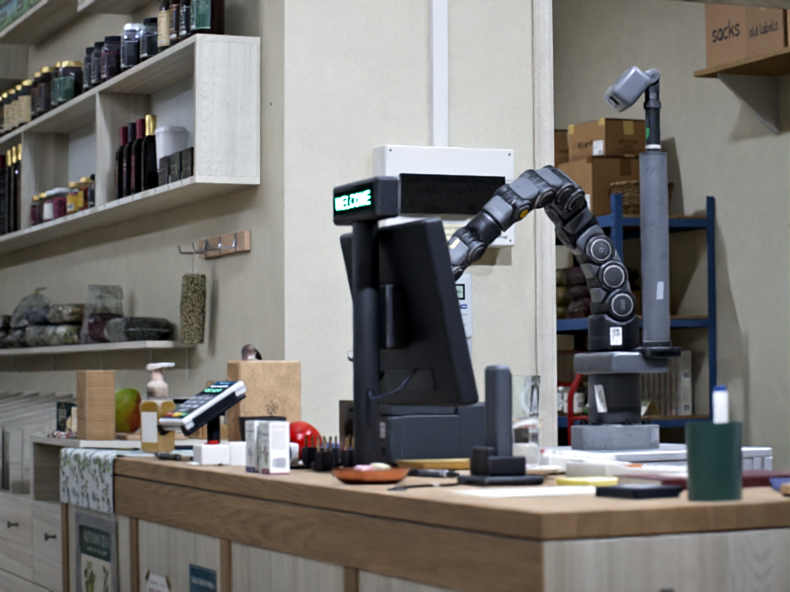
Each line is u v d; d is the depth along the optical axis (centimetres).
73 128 714.0
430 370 332.0
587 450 404.5
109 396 515.1
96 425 513.1
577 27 990.0
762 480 286.2
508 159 535.5
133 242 646.5
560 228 411.0
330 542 304.2
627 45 944.8
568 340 985.5
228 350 556.2
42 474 559.2
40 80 703.8
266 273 530.0
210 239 568.1
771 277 828.6
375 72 532.8
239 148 535.3
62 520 456.7
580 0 988.3
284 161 520.7
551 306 543.8
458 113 540.7
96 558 428.7
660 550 248.4
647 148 409.0
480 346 536.0
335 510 306.2
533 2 551.3
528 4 551.9
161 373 436.9
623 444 403.0
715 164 871.4
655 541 248.3
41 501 550.6
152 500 390.4
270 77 532.8
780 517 255.4
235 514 344.7
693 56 891.3
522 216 392.5
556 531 243.4
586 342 969.0
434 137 534.5
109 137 625.4
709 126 877.1
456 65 541.9
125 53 604.1
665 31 913.9
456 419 371.4
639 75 406.0
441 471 329.0
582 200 406.4
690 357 875.5
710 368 861.6
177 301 600.8
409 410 368.7
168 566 381.7
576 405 898.1
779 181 826.4
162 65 574.4
